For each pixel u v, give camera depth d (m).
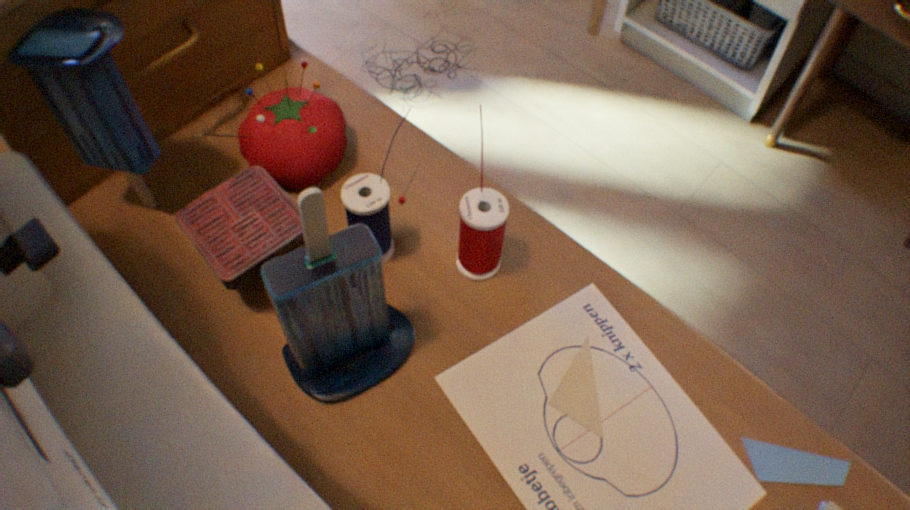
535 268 0.394
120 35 0.300
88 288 0.274
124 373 0.254
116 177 0.423
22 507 0.071
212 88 0.446
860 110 1.541
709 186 1.387
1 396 0.099
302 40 1.595
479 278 0.386
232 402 0.346
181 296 0.378
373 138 0.444
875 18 1.033
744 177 1.404
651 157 1.423
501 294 0.384
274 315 0.373
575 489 0.326
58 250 0.238
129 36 0.369
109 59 0.313
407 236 0.404
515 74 1.544
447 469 0.331
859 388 1.146
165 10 0.377
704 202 1.363
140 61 0.387
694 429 0.343
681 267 1.278
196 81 0.431
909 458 1.071
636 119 1.481
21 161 0.312
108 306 0.270
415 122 1.456
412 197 0.419
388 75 1.532
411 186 0.423
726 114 1.503
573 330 0.373
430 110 1.476
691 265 1.281
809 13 1.266
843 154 1.456
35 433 0.104
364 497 0.322
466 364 0.360
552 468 0.331
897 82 1.493
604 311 0.379
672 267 1.278
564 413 0.346
